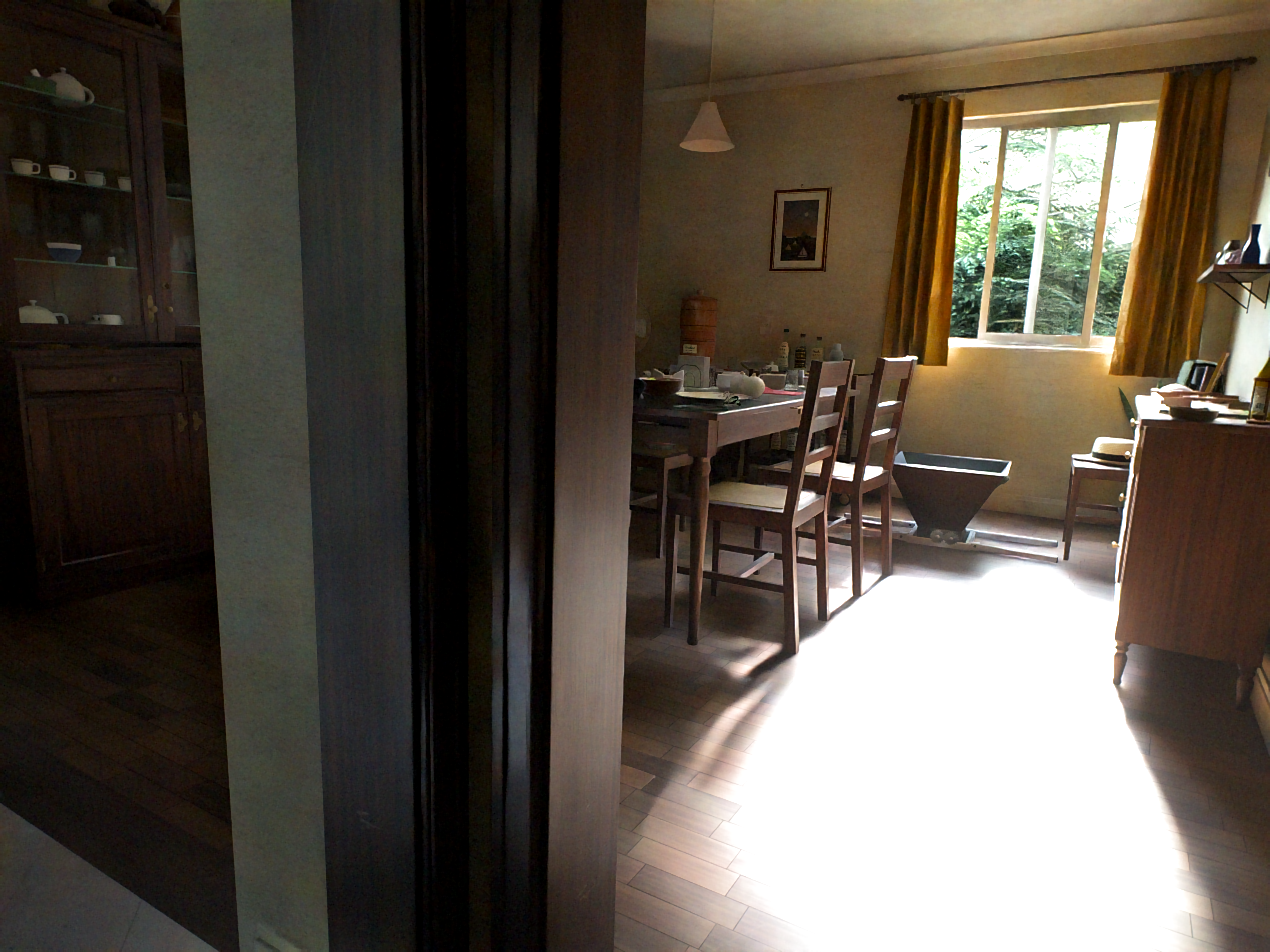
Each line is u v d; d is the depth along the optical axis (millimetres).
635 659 2484
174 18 3043
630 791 1775
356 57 762
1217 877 1559
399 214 763
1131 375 4394
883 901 1459
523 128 760
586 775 944
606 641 945
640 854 1564
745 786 1812
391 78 744
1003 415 4775
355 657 888
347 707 908
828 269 5174
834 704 2230
